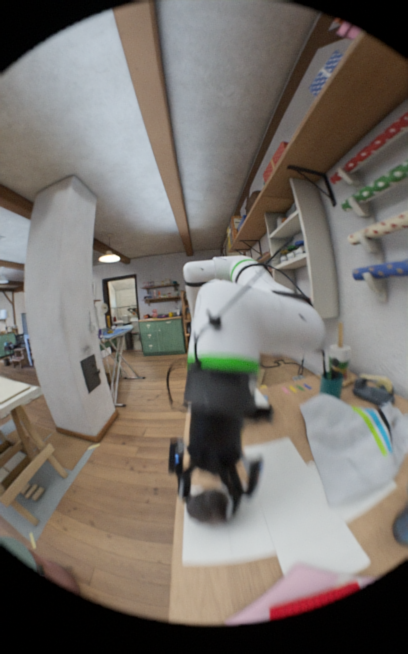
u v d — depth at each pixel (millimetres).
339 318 654
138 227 2558
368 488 106
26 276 1010
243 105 649
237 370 201
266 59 247
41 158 614
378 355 431
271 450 295
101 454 975
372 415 215
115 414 1558
